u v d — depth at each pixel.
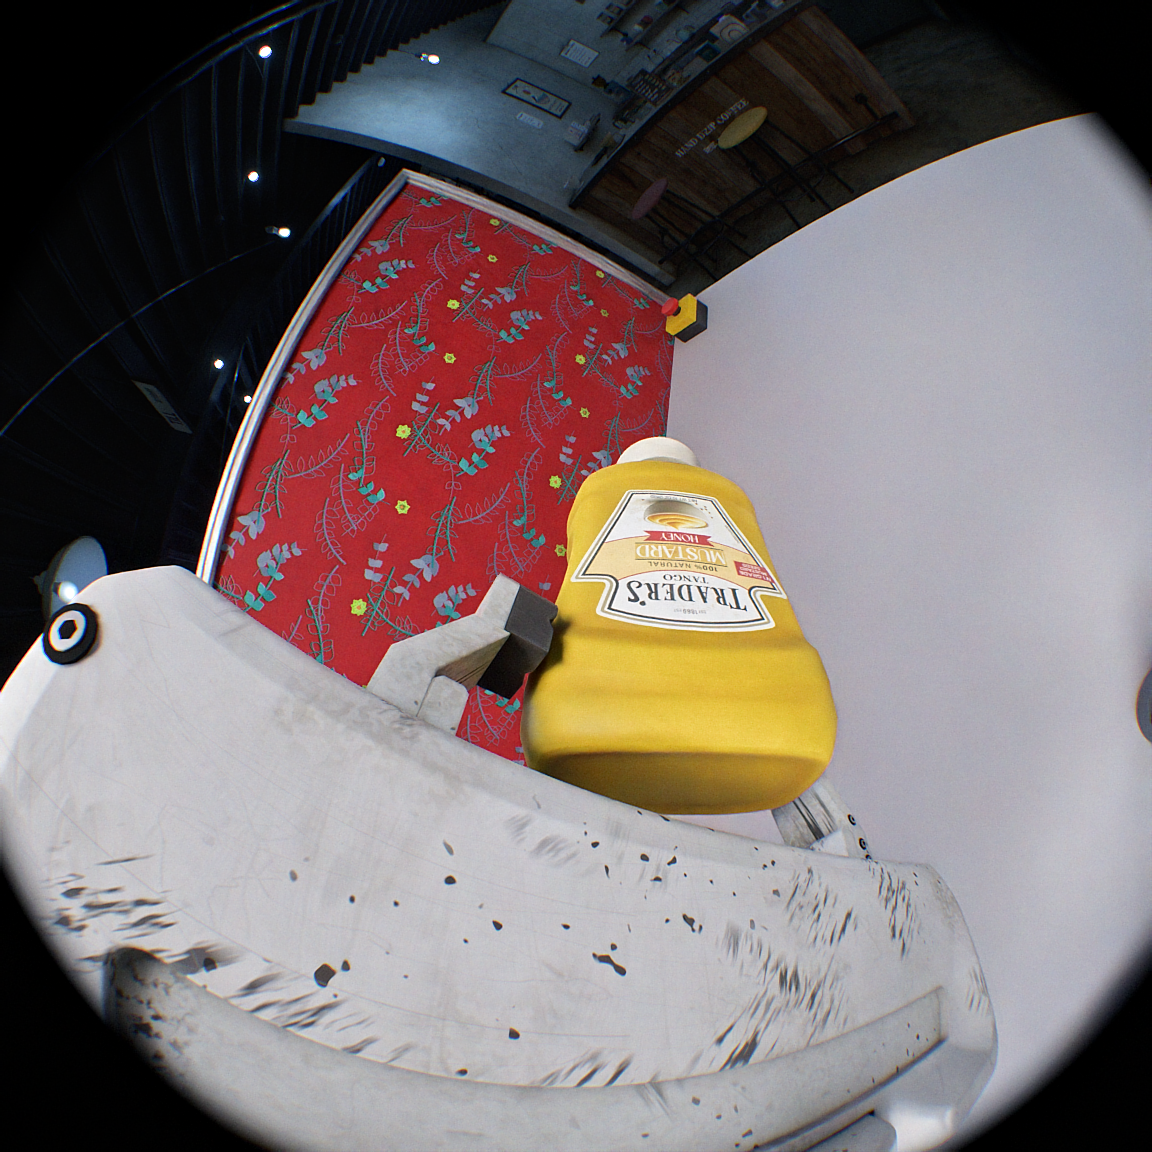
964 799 0.270
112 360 0.862
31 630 0.618
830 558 0.467
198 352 1.737
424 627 0.530
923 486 0.378
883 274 0.431
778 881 0.055
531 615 0.085
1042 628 0.248
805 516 0.508
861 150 1.262
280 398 0.430
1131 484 0.175
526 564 0.620
